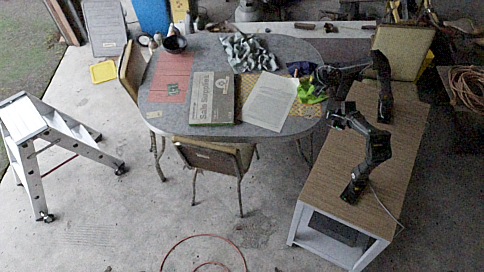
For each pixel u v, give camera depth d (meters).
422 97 3.047
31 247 2.381
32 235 2.433
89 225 2.460
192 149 1.878
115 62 3.498
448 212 2.406
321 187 1.730
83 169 2.745
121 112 3.090
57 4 3.258
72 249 2.361
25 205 2.576
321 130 2.877
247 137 1.937
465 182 2.537
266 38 2.443
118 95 3.218
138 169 2.723
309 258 2.258
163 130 1.985
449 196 2.477
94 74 3.396
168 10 3.508
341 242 2.158
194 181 2.322
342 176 1.762
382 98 1.872
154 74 2.269
